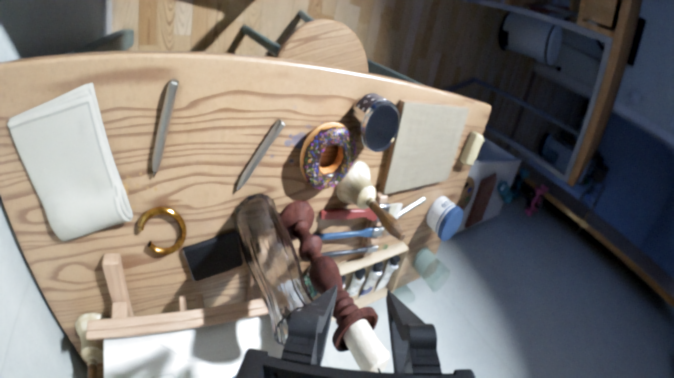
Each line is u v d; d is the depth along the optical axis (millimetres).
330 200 520
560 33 1452
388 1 1169
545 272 1200
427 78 1547
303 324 160
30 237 217
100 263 301
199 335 353
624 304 1101
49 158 205
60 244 251
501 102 2195
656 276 1104
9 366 148
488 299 959
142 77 252
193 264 393
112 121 249
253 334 400
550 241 1504
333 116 437
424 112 529
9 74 145
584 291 1132
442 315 852
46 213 219
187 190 348
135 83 250
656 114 1365
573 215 1496
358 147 498
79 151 229
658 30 1234
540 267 1228
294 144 419
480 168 1107
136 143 278
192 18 774
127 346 281
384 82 462
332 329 720
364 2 1109
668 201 3184
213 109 323
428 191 707
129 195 297
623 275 1386
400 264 758
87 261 287
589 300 1076
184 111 301
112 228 297
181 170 331
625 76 1555
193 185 351
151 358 292
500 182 1315
